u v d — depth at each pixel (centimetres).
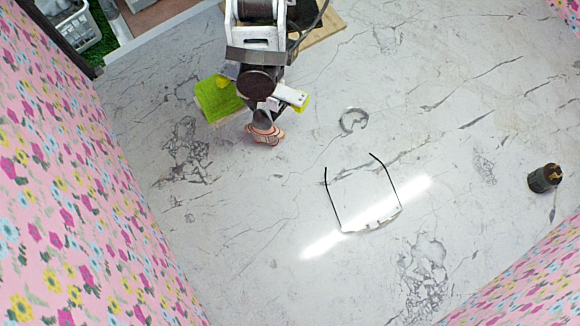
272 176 86.6
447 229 83.0
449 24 96.6
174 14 184.2
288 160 87.5
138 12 185.3
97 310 39.3
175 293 68.3
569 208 83.5
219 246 82.8
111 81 93.6
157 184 86.5
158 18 183.9
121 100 92.1
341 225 81.3
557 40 95.7
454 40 95.3
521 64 93.5
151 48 95.8
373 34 95.8
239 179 86.5
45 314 30.1
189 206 85.1
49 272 34.5
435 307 78.7
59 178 48.2
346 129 87.2
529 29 96.5
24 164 40.6
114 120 90.8
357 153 87.7
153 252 70.0
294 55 72.0
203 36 96.4
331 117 90.0
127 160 88.1
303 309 79.2
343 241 82.7
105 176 67.4
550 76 92.7
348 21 96.9
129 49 96.3
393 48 94.7
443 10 97.8
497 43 95.2
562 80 92.4
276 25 61.2
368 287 80.1
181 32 96.9
